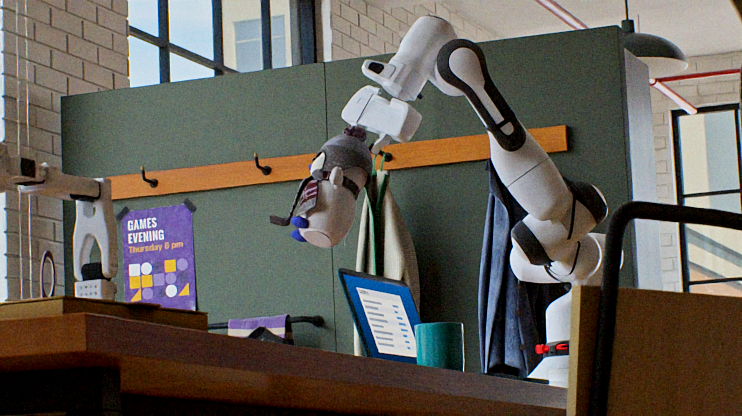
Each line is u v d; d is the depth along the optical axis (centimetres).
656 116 1291.1
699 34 1226.3
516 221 638.8
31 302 245.5
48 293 704.6
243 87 693.2
